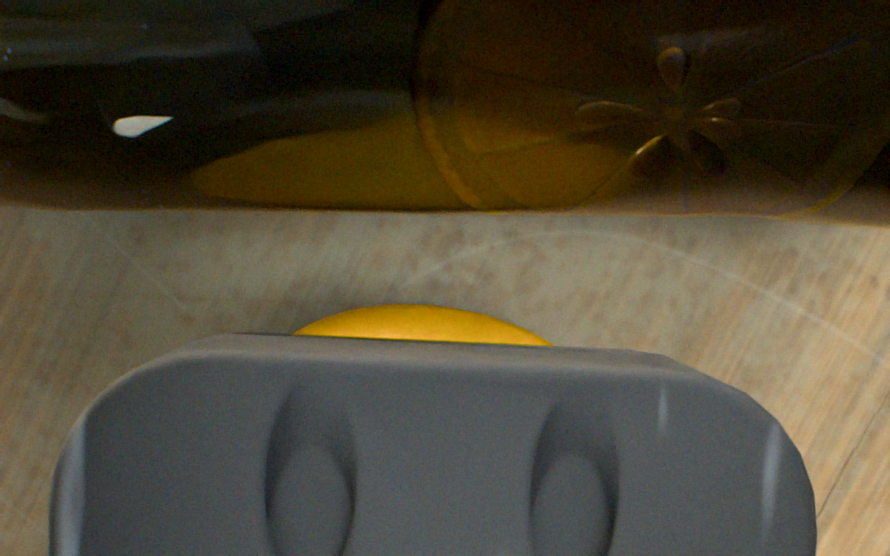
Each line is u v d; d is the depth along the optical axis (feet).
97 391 0.975
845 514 1.104
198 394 0.407
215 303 0.978
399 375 0.411
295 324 0.991
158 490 0.408
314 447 0.418
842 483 1.098
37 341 0.961
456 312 0.886
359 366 0.410
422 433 0.413
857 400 1.085
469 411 0.414
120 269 0.961
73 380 0.971
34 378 0.966
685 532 0.423
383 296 0.999
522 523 0.419
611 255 1.024
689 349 1.050
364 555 0.416
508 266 1.011
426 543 0.417
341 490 0.420
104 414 0.405
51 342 0.963
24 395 0.967
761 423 0.422
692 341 1.049
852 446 1.093
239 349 0.411
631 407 0.418
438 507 0.416
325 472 0.419
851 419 1.088
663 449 0.420
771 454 0.423
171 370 0.405
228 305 0.980
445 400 0.413
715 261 1.039
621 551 0.422
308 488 0.419
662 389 0.418
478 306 1.013
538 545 0.426
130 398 0.405
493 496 0.417
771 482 0.424
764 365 1.064
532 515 0.425
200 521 0.410
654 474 0.421
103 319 0.966
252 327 0.986
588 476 0.426
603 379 0.416
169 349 0.979
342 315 0.881
